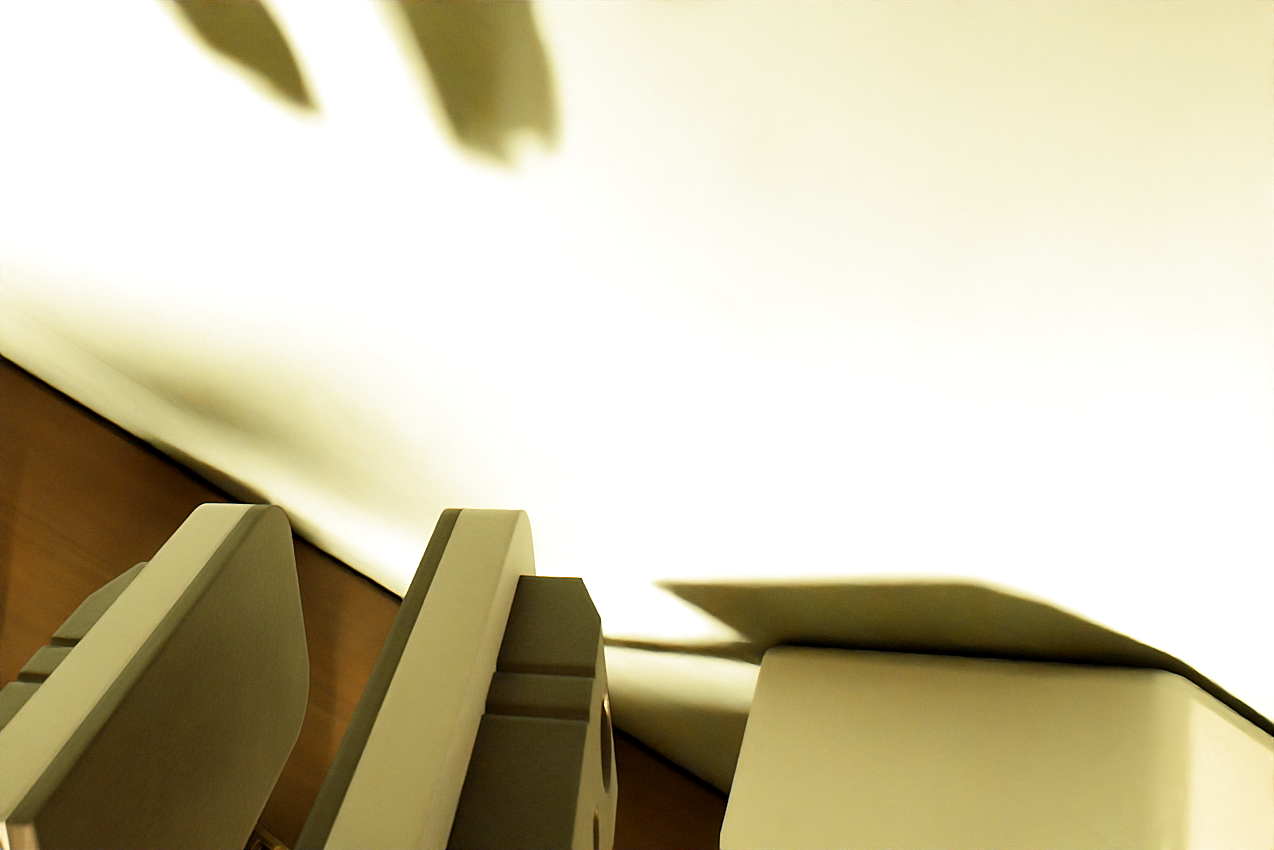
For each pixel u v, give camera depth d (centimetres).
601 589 24.0
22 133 17.8
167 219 17.9
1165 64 7.2
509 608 7.8
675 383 14.3
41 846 5.8
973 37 7.8
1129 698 14.1
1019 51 7.7
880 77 8.5
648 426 15.8
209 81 13.5
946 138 8.7
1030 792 14.6
